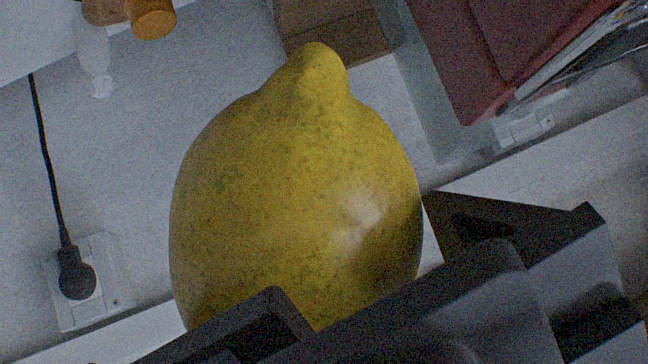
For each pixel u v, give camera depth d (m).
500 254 0.058
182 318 0.126
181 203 0.117
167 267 0.555
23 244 0.553
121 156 0.577
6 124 0.579
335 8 0.570
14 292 0.542
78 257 0.490
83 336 0.516
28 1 0.434
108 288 0.500
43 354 0.509
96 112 0.586
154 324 0.522
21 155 0.572
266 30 0.613
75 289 0.476
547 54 0.250
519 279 0.056
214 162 0.111
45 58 0.530
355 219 0.107
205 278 0.111
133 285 0.550
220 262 0.108
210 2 0.618
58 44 0.518
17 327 0.534
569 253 0.085
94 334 0.517
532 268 0.086
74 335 0.536
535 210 0.097
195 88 0.596
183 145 0.582
